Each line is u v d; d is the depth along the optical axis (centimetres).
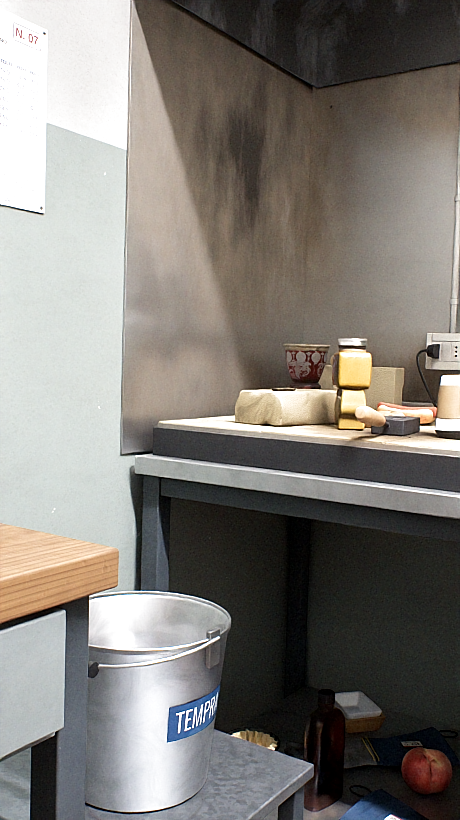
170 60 157.4
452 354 180.3
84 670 79.8
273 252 192.7
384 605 197.4
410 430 142.6
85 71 139.9
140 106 151.1
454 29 180.9
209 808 109.5
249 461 142.2
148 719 105.4
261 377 191.7
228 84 173.6
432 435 142.4
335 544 204.5
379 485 125.6
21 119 128.8
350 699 190.3
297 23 191.7
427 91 186.2
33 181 131.5
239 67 176.5
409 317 190.6
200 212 168.2
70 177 138.6
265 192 188.2
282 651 209.3
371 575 199.1
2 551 77.1
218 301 175.5
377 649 198.8
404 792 156.5
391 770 164.8
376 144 193.8
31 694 72.1
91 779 108.1
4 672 69.4
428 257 187.4
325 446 133.5
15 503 133.0
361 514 129.8
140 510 159.2
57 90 135.0
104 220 146.0
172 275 162.0
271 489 136.4
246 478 139.2
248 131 180.9
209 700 111.2
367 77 193.2
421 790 153.8
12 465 132.0
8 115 126.6
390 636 196.7
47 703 73.7
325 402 158.7
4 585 68.3
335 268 201.2
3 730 69.7
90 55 140.7
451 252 184.3
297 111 197.7
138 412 156.0
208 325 173.0
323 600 207.0
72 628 78.0
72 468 143.3
